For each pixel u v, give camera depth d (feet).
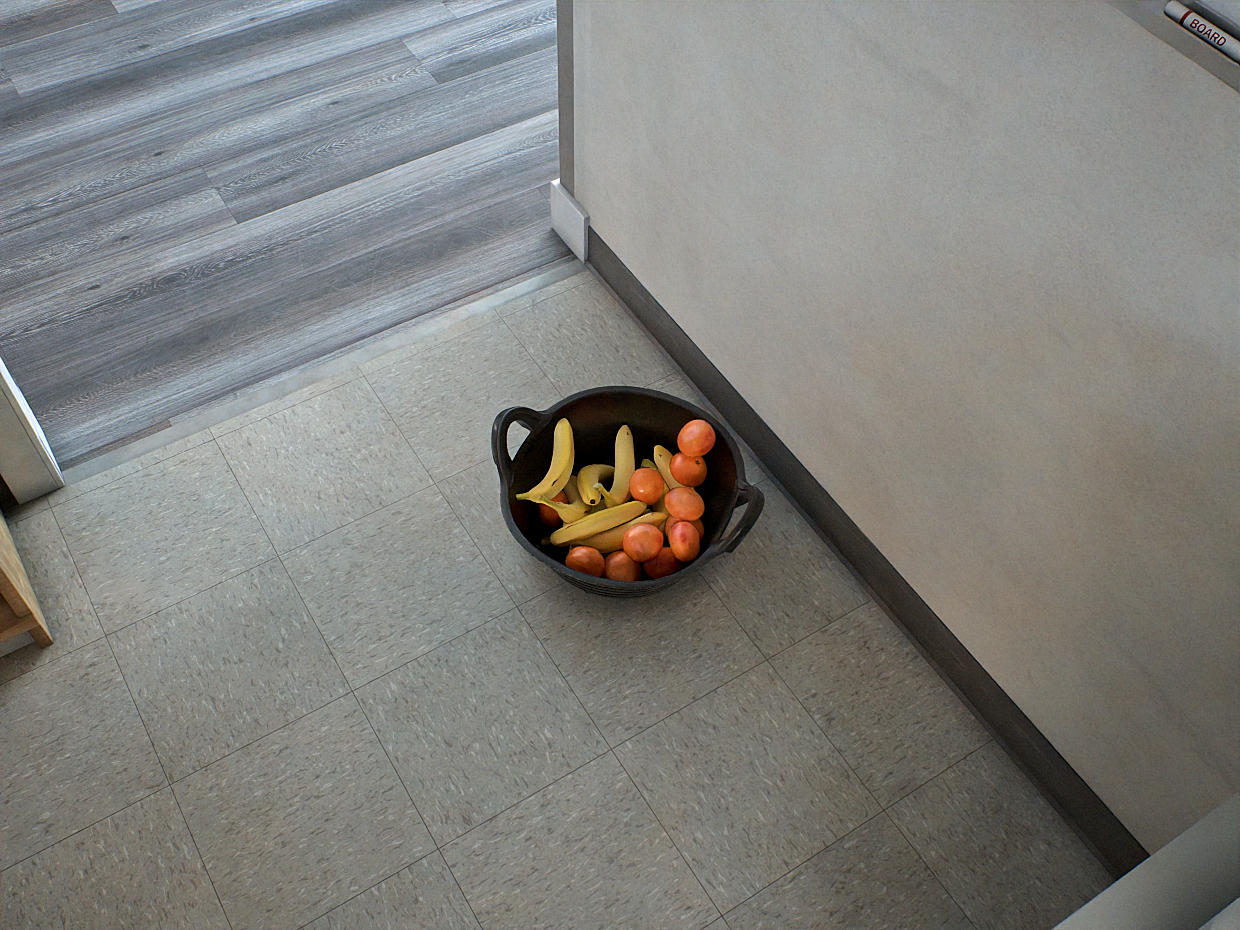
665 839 6.112
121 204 8.822
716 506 7.095
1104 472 4.949
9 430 6.806
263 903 5.874
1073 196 4.475
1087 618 5.440
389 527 7.197
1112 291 4.505
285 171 9.084
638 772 6.321
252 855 6.012
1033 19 4.292
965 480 5.799
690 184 6.885
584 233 8.350
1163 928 3.118
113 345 8.003
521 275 8.488
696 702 6.568
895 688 6.647
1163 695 5.213
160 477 7.373
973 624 6.266
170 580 6.942
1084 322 4.694
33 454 7.017
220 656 6.662
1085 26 4.114
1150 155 4.106
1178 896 3.168
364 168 9.127
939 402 5.717
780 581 7.040
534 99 9.678
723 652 6.754
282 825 6.106
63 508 7.220
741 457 6.985
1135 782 5.641
